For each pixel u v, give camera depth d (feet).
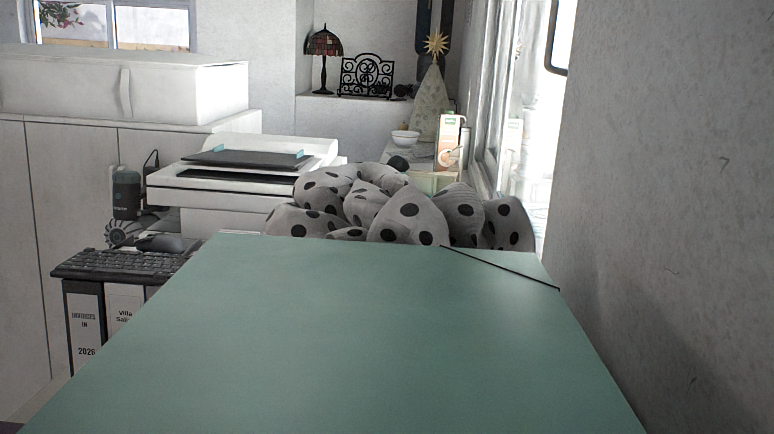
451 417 0.844
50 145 6.310
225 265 1.341
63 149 6.312
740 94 1.151
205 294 1.188
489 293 1.277
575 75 2.466
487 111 7.494
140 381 0.884
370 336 1.060
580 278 2.162
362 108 10.861
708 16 1.311
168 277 3.730
